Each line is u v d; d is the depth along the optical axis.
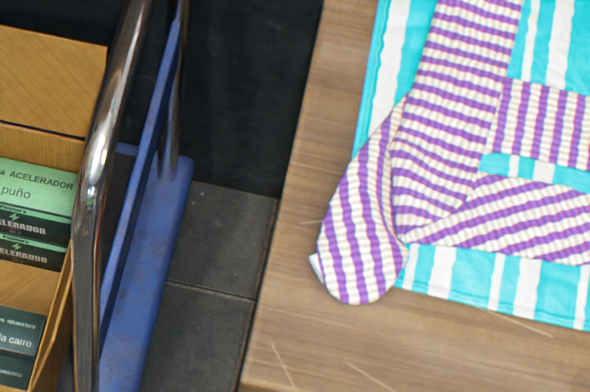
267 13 1.888
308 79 1.305
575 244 1.226
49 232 1.950
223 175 2.231
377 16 1.326
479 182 1.252
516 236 1.230
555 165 1.262
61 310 1.637
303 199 1.258
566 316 1.206
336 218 1.232
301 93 2.011
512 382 1.187
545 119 1.275
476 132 1.267
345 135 1.281
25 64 1.811
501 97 1.284
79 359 1.586
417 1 1.331
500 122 1.274
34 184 1.922
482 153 1.259
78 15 1.991
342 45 1.317
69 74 1.805
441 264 1.229
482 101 1.279
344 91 1.298
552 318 1.206
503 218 1.238
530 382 1.186
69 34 2.032
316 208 1.254
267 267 1.235
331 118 1.288
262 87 2.022
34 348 1.871
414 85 1.288
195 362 2.148
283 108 2.050
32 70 1.815
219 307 2.181
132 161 2.109
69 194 1.915
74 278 1.439
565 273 1.221
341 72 1.306
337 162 1.271
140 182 1.710
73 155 1.911
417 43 1.314
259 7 1.882
